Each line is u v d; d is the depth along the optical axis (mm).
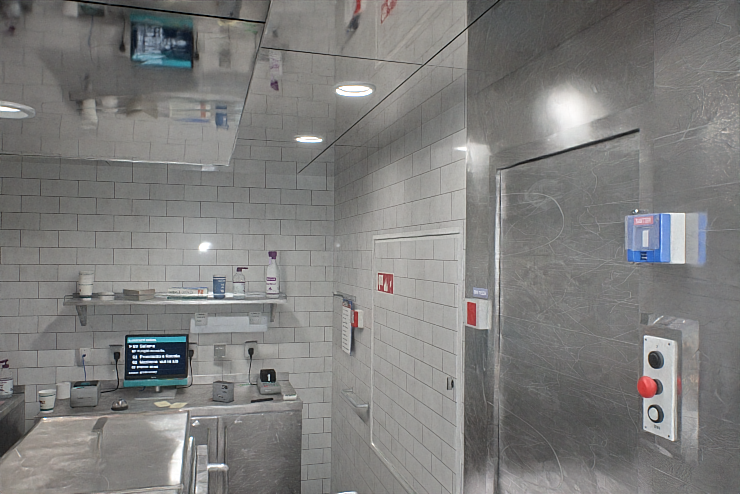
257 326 3900
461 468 1998
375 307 3026
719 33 990
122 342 3691
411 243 2510
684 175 1058
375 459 2994
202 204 3831
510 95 1712
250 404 3301
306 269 4012
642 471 1159
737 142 953
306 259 4013
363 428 3228
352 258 3529
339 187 3905
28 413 3544
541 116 1551
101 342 3658
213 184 3852
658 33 1124
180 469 979
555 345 1477
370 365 3111
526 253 1617
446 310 2135
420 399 2377
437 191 2243
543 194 1540
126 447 1086
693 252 1036
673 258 1045
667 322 1079
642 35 1194
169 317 3768
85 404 3215
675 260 1046
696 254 1029
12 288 3528
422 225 2393
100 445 1078
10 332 3523
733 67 962
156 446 1094
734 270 955
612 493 1263
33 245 3561
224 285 3746
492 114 1819
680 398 1036
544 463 1516
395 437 2679
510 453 1685
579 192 1391
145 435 1159
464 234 2003
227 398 3337
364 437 3205
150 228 3743
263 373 3686
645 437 1117
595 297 1328
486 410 1827
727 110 972
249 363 3901
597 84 1330
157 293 3747
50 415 3034
